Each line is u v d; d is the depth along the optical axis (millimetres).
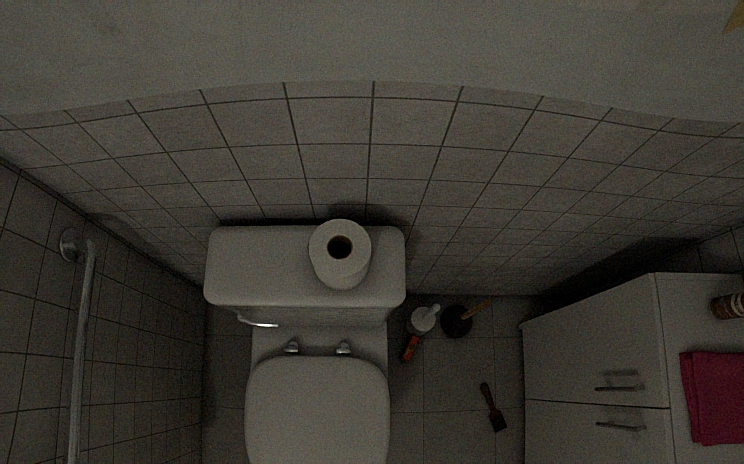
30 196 587
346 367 1088
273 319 1011
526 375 1428
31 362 593
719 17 301
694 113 420
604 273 1251
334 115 497
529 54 366
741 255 753
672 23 305
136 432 964
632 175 595
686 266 920
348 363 1093
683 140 477
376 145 568
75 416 615
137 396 992
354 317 954
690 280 745
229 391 1504
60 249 677
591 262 1126
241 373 1524
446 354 1551
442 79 422
